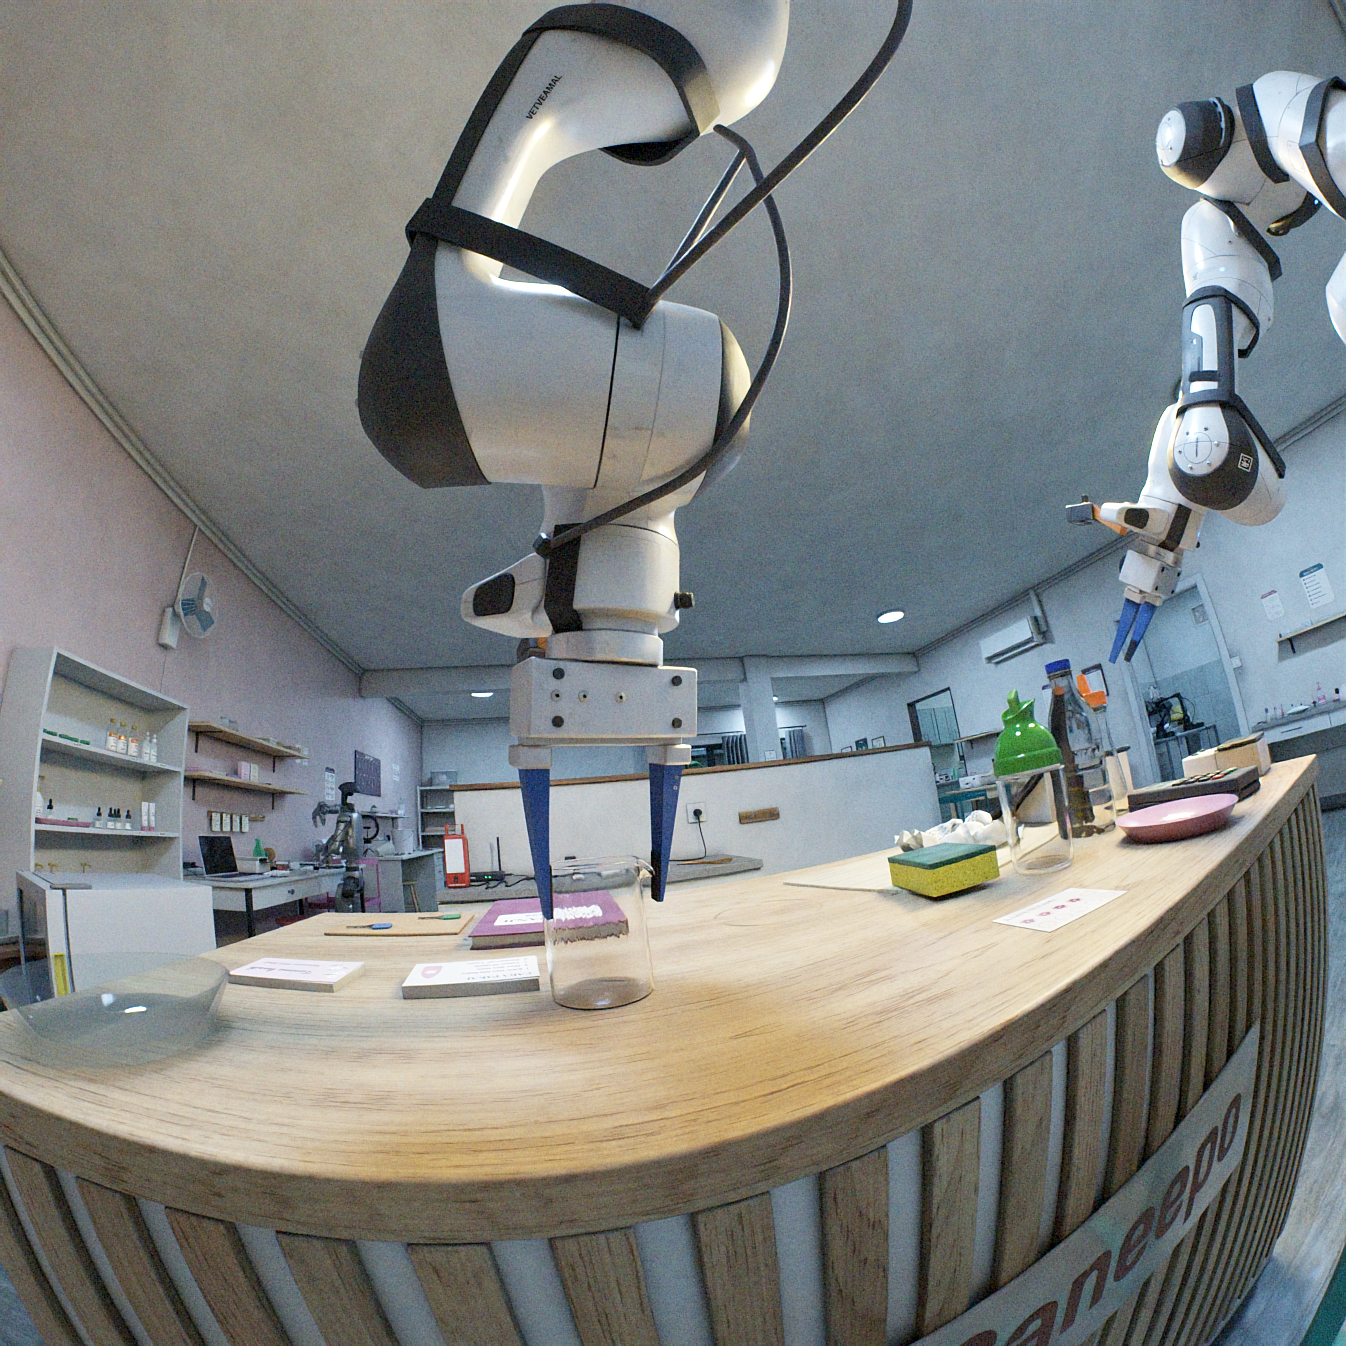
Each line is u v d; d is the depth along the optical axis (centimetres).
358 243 105.1
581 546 25.4
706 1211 11.1
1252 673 244.5
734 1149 11.7
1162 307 131.0
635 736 27.2
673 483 21.0
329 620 356.8
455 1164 10.1
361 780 458.3
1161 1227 12.6
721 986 26.4
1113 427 216.6
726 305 157.1
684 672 29.2
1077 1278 10.9
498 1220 9.2
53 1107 5.1
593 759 788.0
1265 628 232.0
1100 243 111.5
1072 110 67.5
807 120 88.8
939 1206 12.3
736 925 41.2
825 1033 18.3
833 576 403.2
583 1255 9.6
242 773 233.5
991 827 52.6
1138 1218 12.7
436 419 16.6
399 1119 12.1
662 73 13.5
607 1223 9.9
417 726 708.8
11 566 80.0
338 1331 5.8
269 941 34.7
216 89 41.4
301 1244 7.1
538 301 16.2
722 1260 10.3
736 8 11.0
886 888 44.9
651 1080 16.0
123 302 81.6
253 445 170.6
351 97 61.5
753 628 505.7
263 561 258.4
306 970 26.1
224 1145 7.9
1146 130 63.3
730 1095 14.4
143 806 139.2
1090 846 39.8
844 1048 16.6
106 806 127.2
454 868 155.6
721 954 33.2
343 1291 6.7
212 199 69.6
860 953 28.3
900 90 76.1
